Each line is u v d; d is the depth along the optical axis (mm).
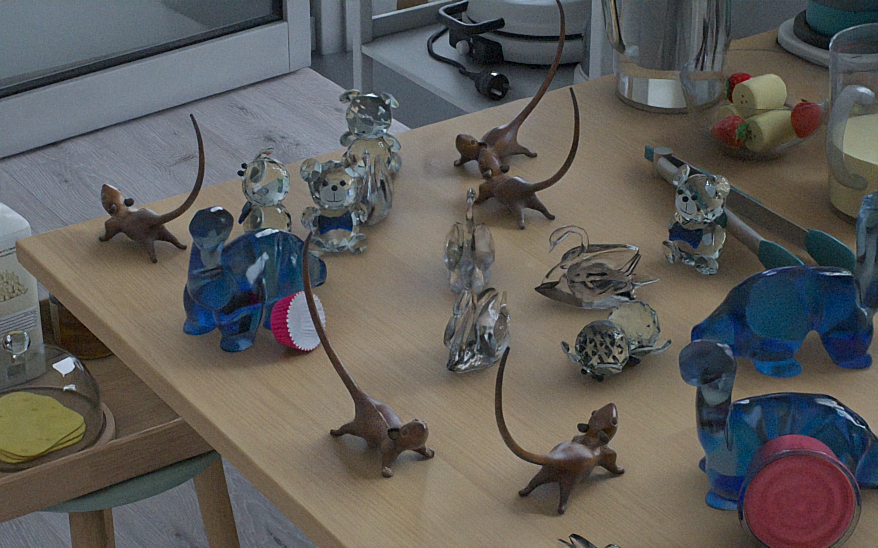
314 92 3747
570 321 1440
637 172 1667
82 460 1742
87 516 1805
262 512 2514
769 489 1169
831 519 1171
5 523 2491
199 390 1356
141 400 1890
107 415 1837
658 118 1768
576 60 2631
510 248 1543
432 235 1563
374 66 3850
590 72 2294
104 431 1816
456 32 2665
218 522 1968
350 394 1295
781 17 2642
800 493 1167
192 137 3561
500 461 1276
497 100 2550
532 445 1293
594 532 1206
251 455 1283
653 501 1235
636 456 1281
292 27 3769
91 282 1496
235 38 3690
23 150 3477
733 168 1673
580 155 1698
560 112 1781
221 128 3596
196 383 1364
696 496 1240
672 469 1267
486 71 2554
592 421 1261
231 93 3743
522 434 1305
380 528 1211
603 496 1240
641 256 1530
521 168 1674
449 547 1193
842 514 1169
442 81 2610
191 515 2507
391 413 1280
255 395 1350
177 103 3659
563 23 1681
